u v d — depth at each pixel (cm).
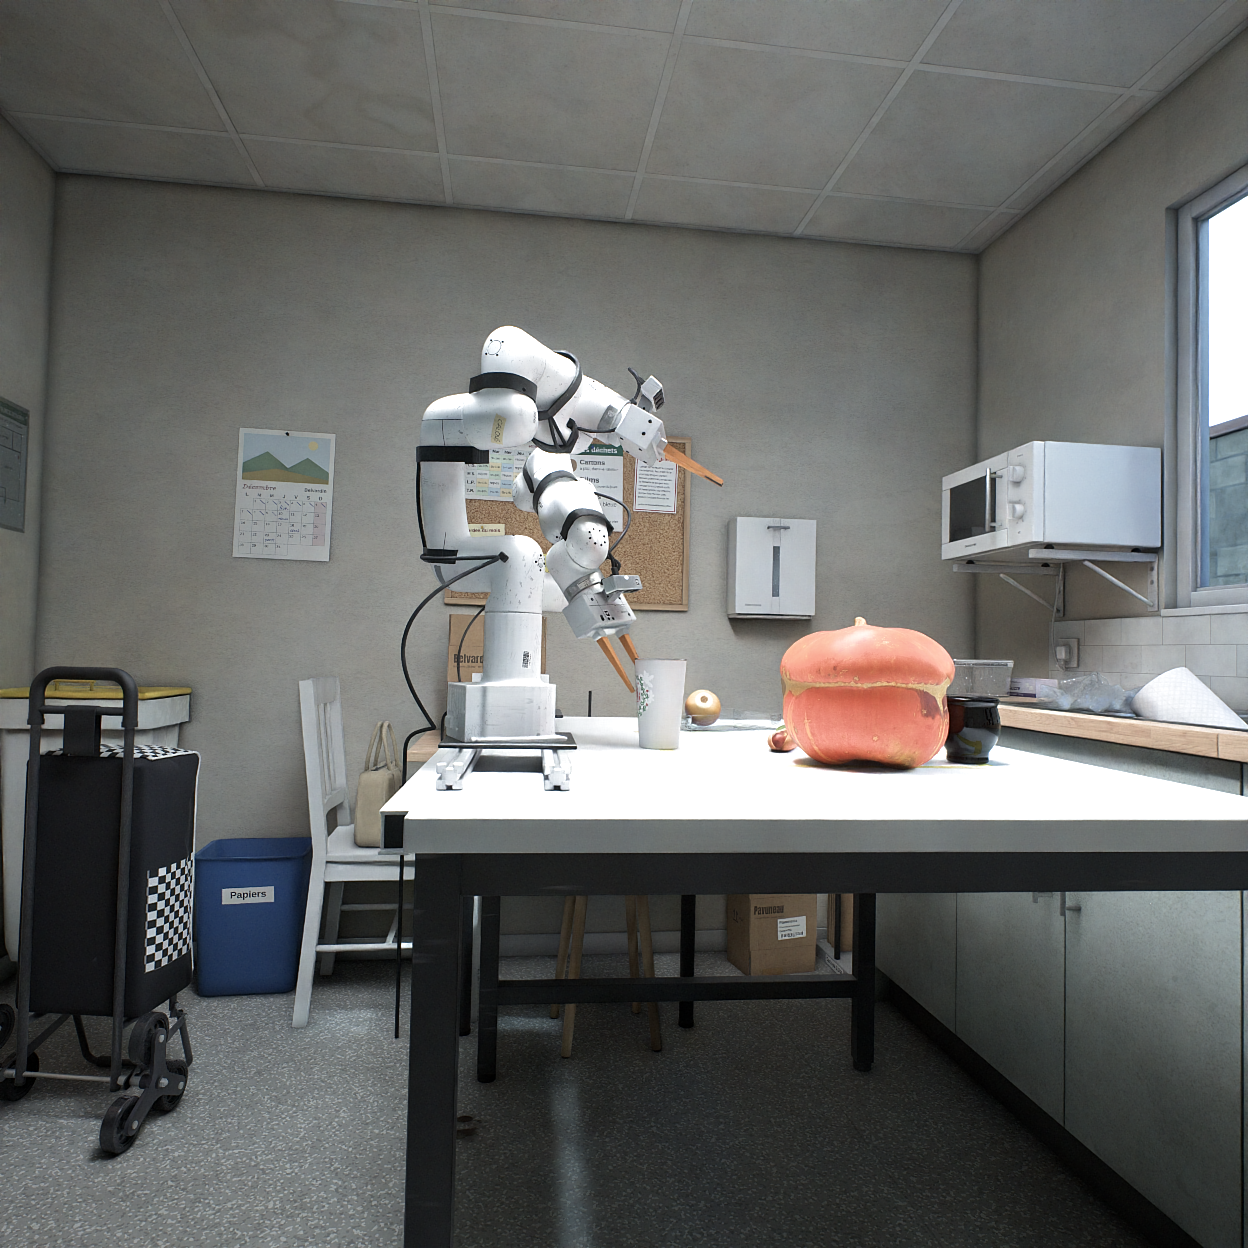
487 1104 190.3
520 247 290.8
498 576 116.6
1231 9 194.2
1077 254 257.6
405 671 112.0
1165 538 220.4
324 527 279.0
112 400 272.0
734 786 103.0
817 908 298.0
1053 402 267.2
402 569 282.5
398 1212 153.2
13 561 254.1
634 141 249.2
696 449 297.0
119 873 179.4
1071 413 258.4
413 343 285.1
